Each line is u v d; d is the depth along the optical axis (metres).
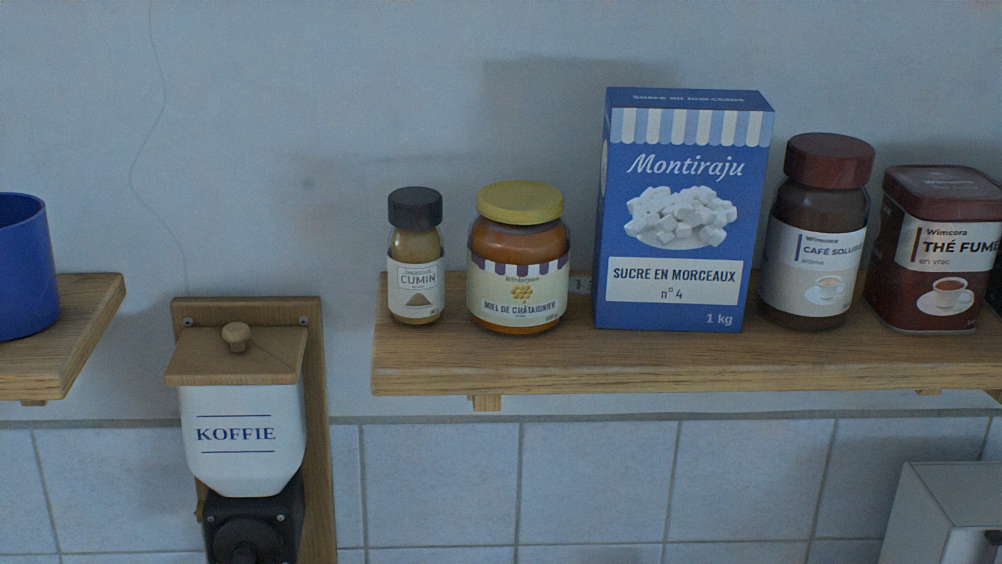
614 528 1.002
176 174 0.823
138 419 0.930
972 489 0.886
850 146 0.735
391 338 0.760
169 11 0.763
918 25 0.791
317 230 0.851
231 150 0.816
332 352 0.906
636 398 0.942
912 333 0.774
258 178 0.828
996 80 0.815
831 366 0.733
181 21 0.767
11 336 0.744
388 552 1.004
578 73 0.798
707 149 0.708
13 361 0.722
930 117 0.827
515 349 0.747
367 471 0.957
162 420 0.929
